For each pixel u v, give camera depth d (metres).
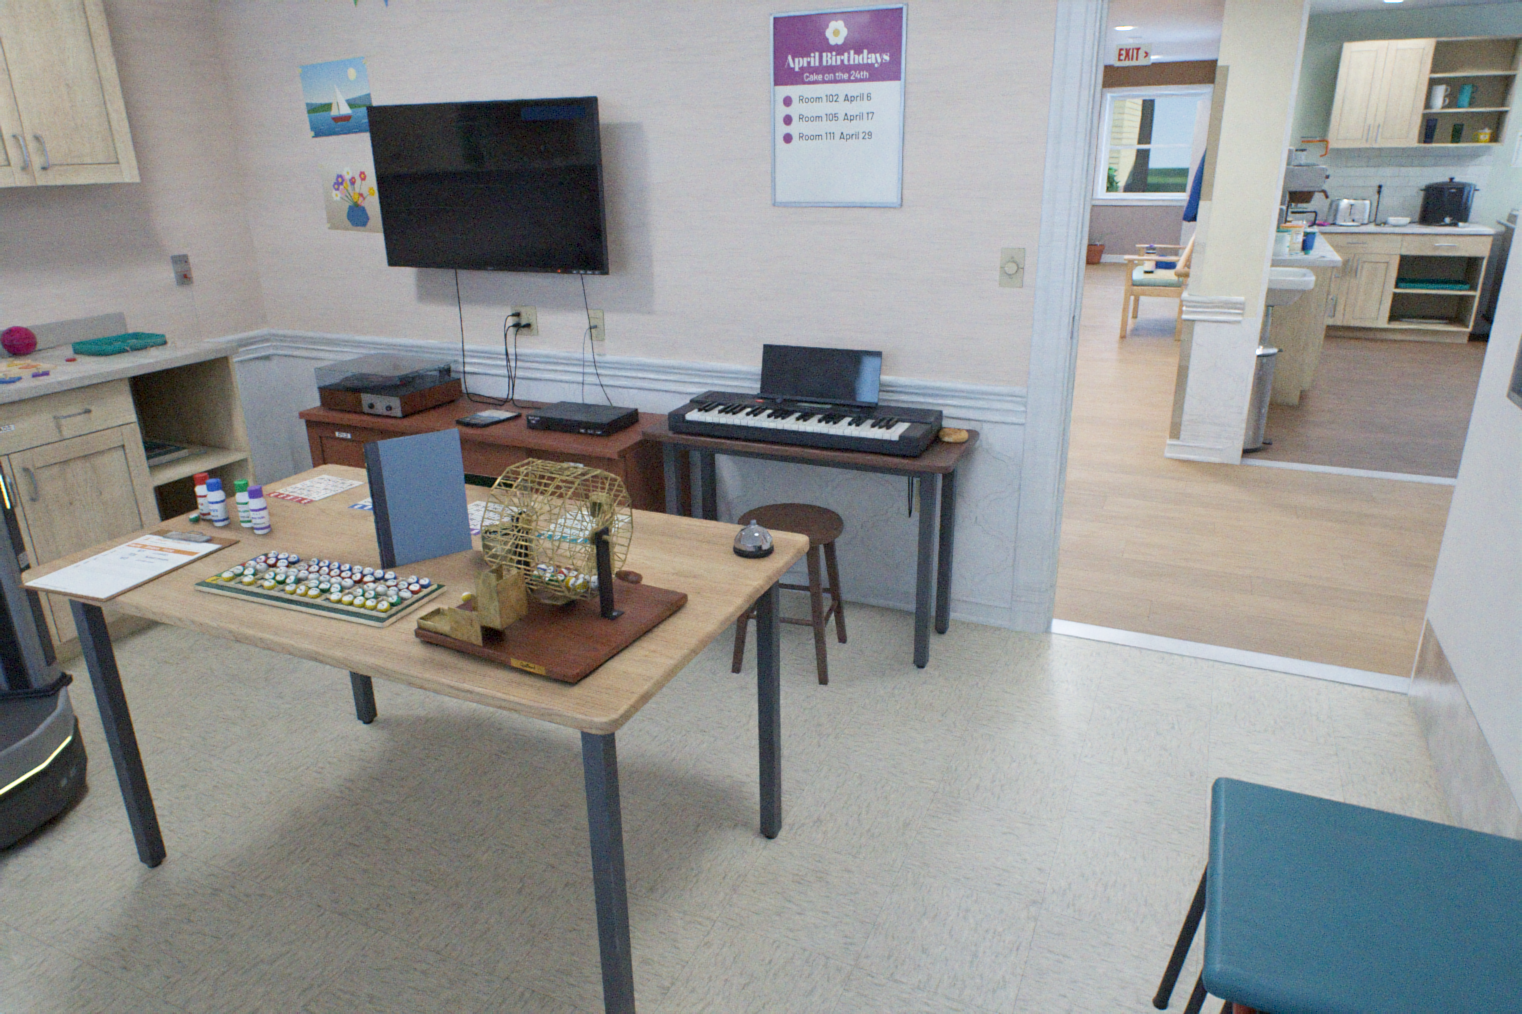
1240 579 3.646
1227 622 3.323
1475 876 1.180
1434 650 2.645
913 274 3.084
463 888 2.182
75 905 2.152
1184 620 3.342
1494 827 2.077
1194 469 4.873
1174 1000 1.866
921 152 2.960
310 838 2.350
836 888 2.162
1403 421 5.631
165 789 2.542
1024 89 2.790
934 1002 1.870
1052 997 1.877
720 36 3.103
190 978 1.955
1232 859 1.215
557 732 2.761
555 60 3.365
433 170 3.513
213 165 4.011
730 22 3.077
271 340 4.344
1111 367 7.106
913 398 3.199
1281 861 1.210
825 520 2.991
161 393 3.737
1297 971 1.050
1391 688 2.902
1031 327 2.986
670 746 2.687
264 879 2.219
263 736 2.767
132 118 3.696
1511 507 2.213
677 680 3.020
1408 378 6.629
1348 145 7.806
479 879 2.208
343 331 4.160
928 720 2.787
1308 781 2.494
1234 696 2.880
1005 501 3.186
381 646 1.670
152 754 2.692
